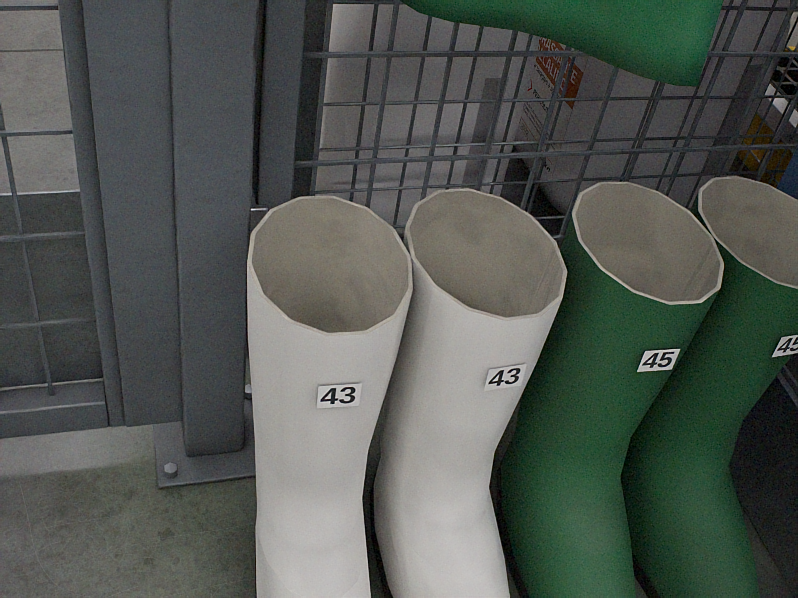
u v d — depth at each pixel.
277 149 0.723
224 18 0.619
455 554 0.785
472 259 0.767
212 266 0.771
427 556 0.789
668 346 0.698
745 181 0.794
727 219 0.821
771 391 0.937
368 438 0.722
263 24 0.648
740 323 0.735
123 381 0.850
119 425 0.906
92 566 0.851
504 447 1.019
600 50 0.502
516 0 0.517
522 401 0.871
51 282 0.799
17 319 0.818
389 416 0.790
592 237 0.796
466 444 0.732
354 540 0.778
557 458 0.819
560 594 0.817
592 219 0.782
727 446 0.843
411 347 0.700
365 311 0.742
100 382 0.894
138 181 0.701
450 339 0.656
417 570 0.793
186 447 0.933
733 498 0.870
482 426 0.718
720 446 0.840
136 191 0.706
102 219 0.728
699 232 0.736
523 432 0.864
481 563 0.788
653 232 0.778
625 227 0.789
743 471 0.992
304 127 0.836
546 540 0.832
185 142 0.680
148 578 0.851
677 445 0.849
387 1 0.776
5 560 0.843
